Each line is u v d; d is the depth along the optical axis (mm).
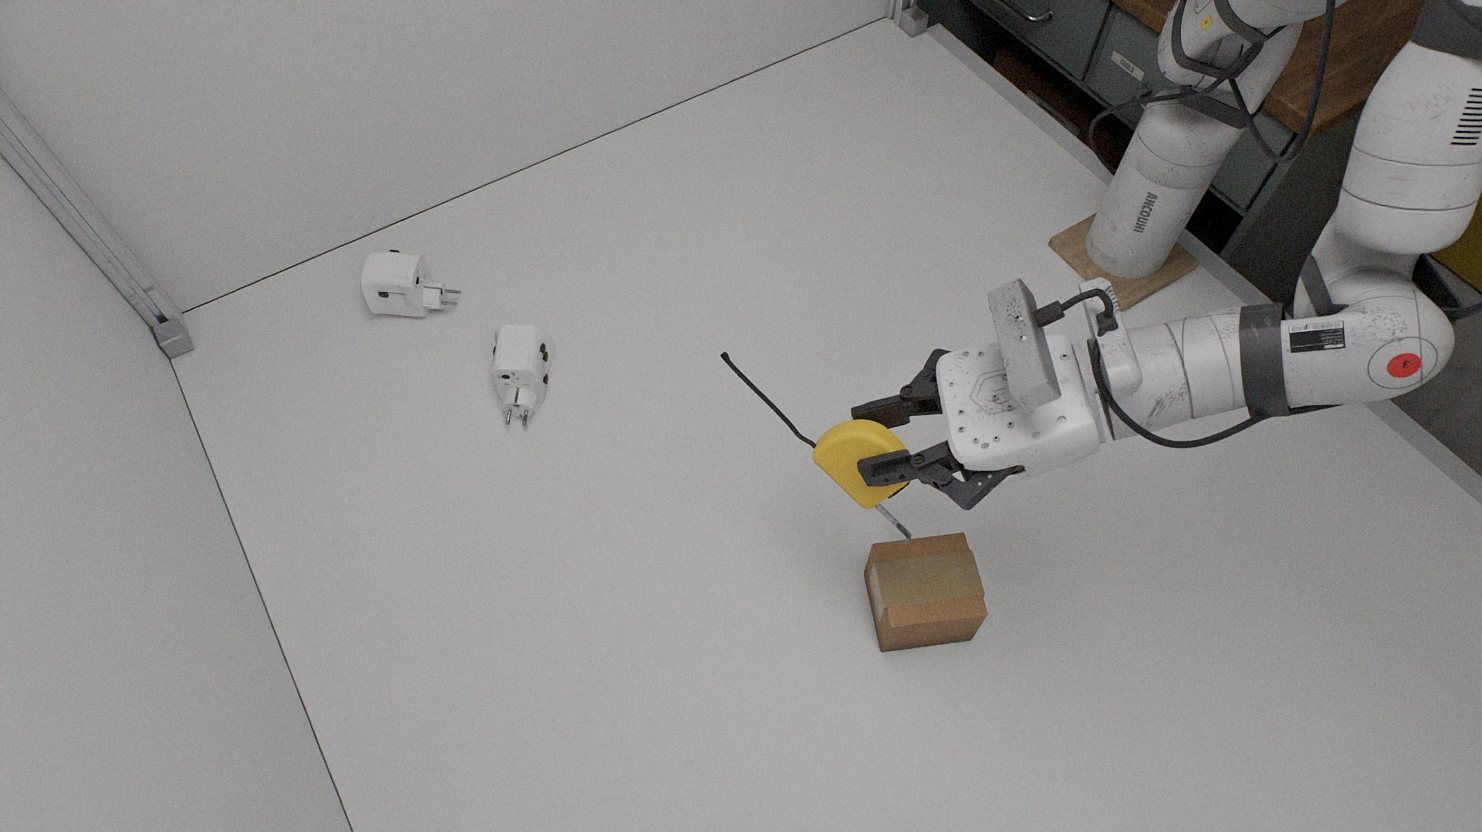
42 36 798
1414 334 567
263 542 925
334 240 1119
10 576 461
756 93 1274
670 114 1253
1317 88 640
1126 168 992
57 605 493
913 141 1224
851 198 1170
